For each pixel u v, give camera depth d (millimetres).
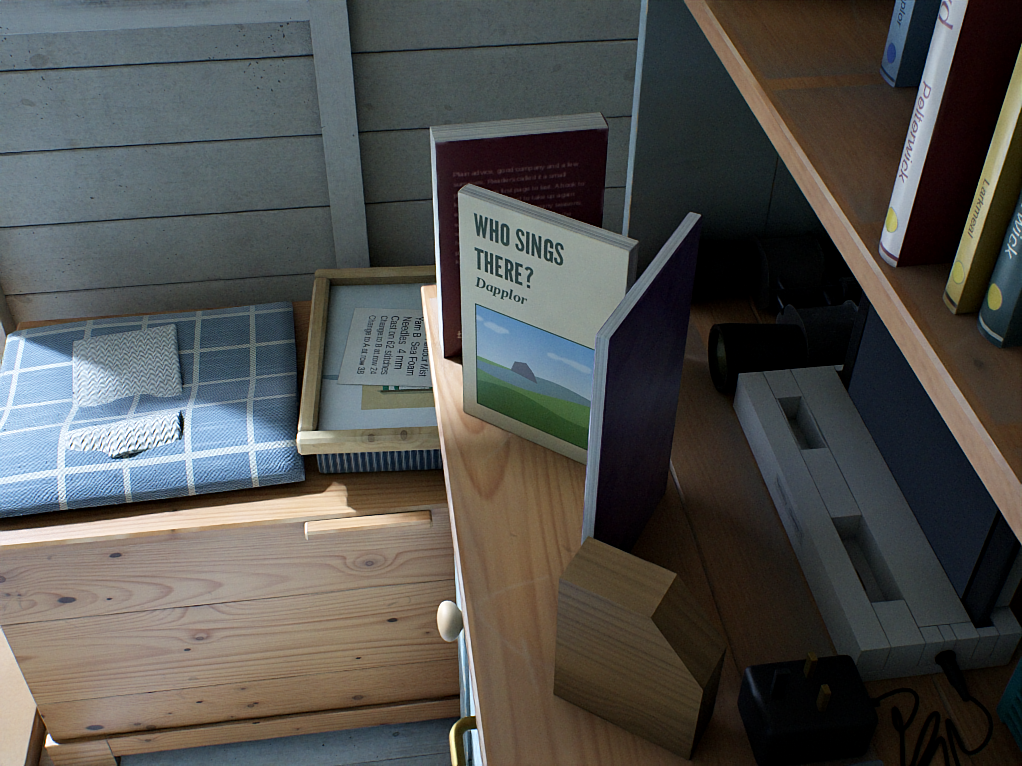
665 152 952
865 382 839
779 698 657
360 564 1352
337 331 1429
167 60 1421
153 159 1504
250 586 1350
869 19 716
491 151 832
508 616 749
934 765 670
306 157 1533
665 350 702
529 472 849
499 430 883
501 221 762
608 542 724
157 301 1648
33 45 1386
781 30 702
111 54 1406
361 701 1528
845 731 649
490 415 882
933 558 745
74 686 1424
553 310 782
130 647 1391
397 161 1556
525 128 836
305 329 1525
